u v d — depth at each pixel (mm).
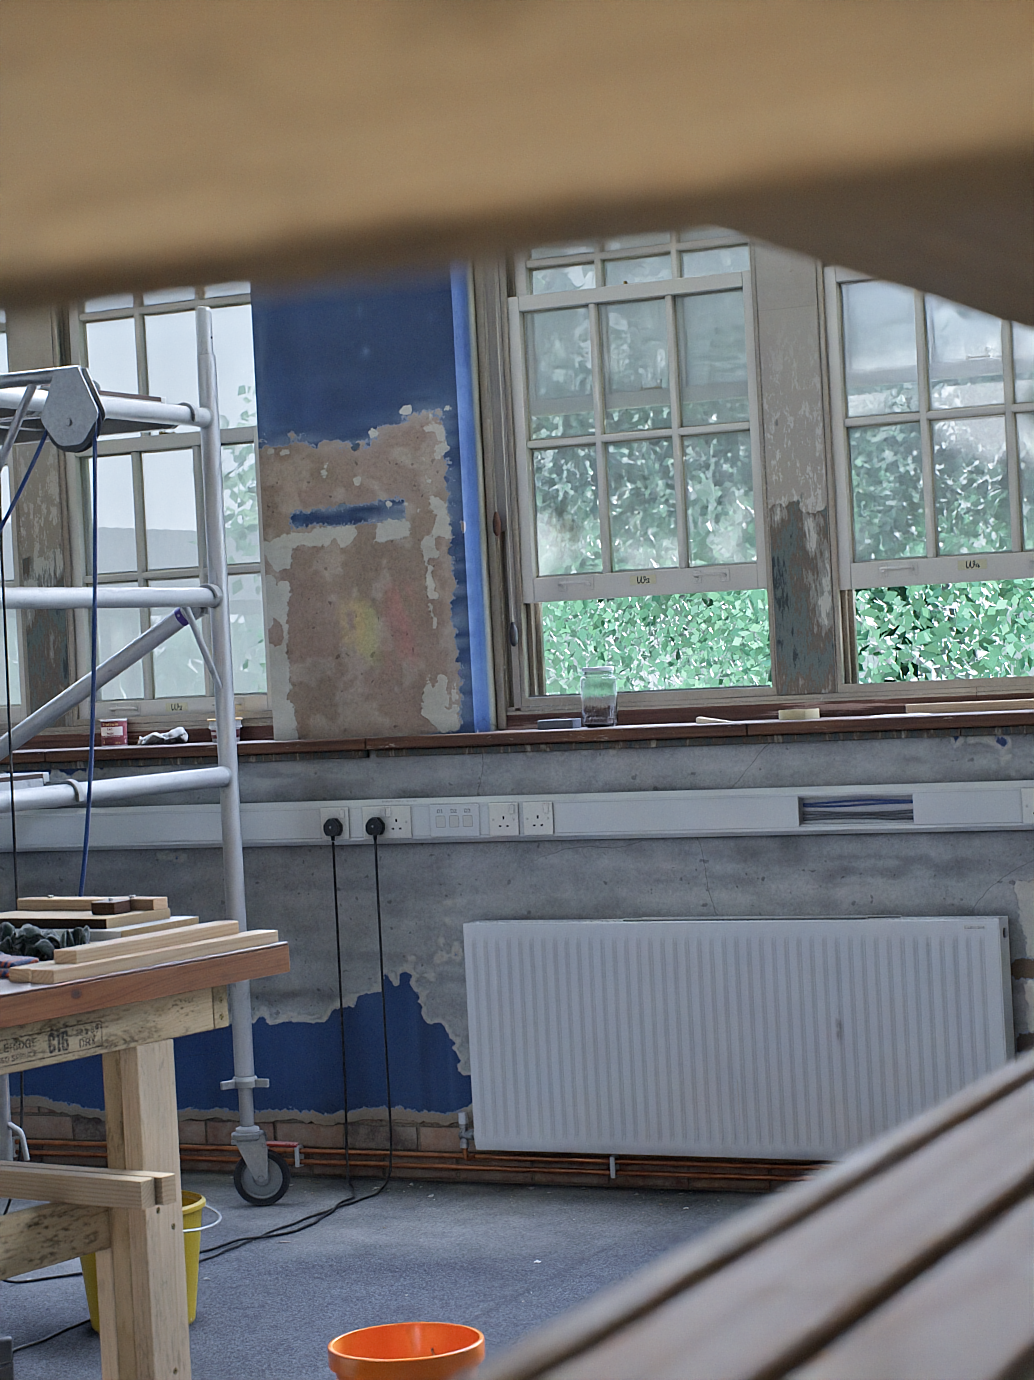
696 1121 7154
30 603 6561
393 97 290
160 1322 4433
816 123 271
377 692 7627
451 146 288
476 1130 7417
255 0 297
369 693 7638
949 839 6956
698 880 7245
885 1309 633
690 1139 7157
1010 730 6865
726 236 310
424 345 7532
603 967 7251
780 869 7148
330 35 293
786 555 7271
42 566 8259
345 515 7652
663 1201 7155
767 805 7104
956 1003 6849
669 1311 610
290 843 7715
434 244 305
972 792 6876
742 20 274
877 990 6936
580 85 281
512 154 285
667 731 7220
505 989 7367
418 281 7534
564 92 282
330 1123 7734
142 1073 4420
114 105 305
